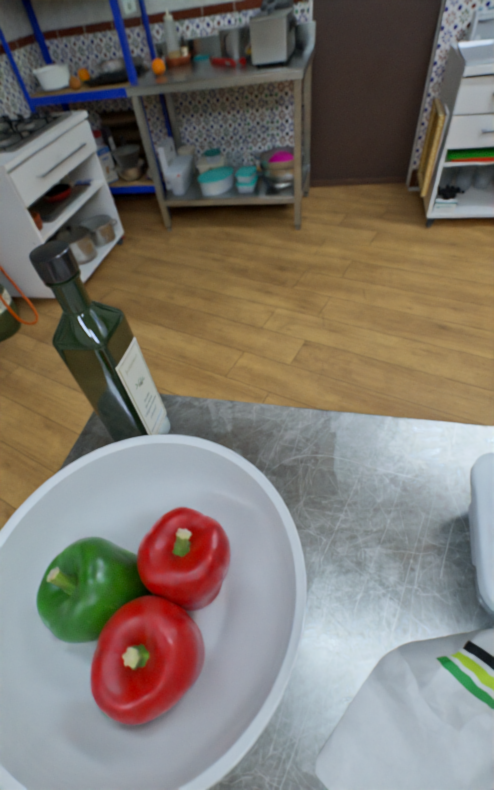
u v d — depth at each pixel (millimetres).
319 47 2388
